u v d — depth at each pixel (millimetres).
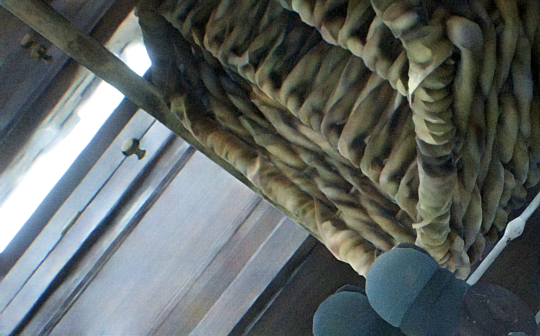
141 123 1568
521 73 560
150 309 1358
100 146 1616
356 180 725
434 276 160
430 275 160
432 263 162
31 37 1852
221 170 1401
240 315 1249
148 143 1532
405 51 548
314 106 664
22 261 1592
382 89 642
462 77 520
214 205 1376
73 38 820
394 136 633
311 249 1261
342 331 172
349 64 659
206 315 1287
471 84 525
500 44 532
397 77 550
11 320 1537
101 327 1403
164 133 1519
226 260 1313
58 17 808
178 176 1453
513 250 1499
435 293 159
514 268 1523
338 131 651
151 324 1340
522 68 557
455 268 646
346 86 660
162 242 1407
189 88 814
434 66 505
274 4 700
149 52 775
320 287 1299
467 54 507
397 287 159
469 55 508
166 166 1481
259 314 1264
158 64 780
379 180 629
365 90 651
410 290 159
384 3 499
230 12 716
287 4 598
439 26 504
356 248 705
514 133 588
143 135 1553
